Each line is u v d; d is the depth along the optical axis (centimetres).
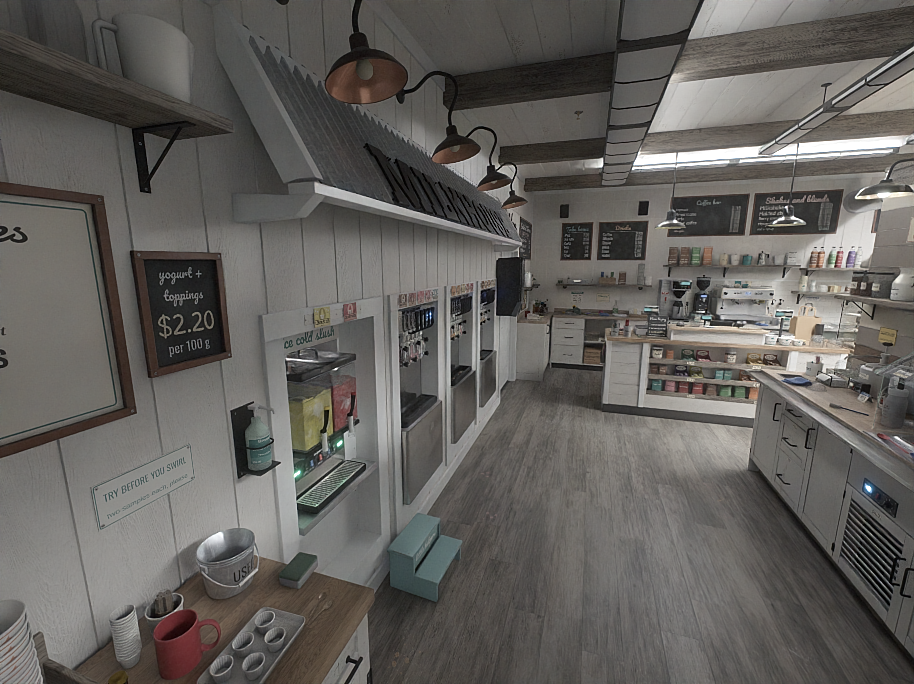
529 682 173.2
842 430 219.6
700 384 454.6
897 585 180.6
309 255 155.3
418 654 185.6
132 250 94.6
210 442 118.7
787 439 287.7
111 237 91.2
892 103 318.1
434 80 257.7
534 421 458.7
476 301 388.1
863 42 204.5
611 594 219.2
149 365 99.6
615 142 338.7
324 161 124.3
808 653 186.0
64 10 80.9
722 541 260.9
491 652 186.5
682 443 402.7
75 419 86.4
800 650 187.5
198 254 109.9
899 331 269.6
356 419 200.3
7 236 74.7
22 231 76.6
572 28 216.4
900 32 199.6
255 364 133.2
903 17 198.4
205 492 118.1
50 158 80.2
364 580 208.4
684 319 597.9
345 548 213.0
